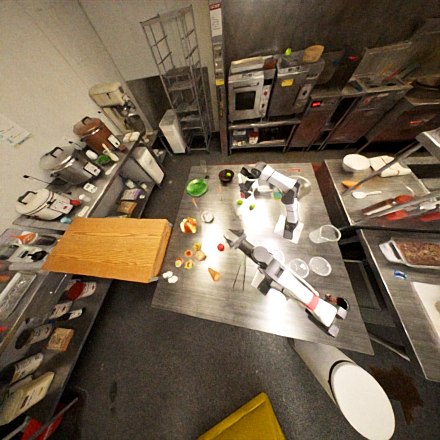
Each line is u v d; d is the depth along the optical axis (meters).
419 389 0.994
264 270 0.426
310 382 1.088
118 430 1.117
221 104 1.750
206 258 0.893
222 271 0.838
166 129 2.286
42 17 1.284
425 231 0.774
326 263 0.774
